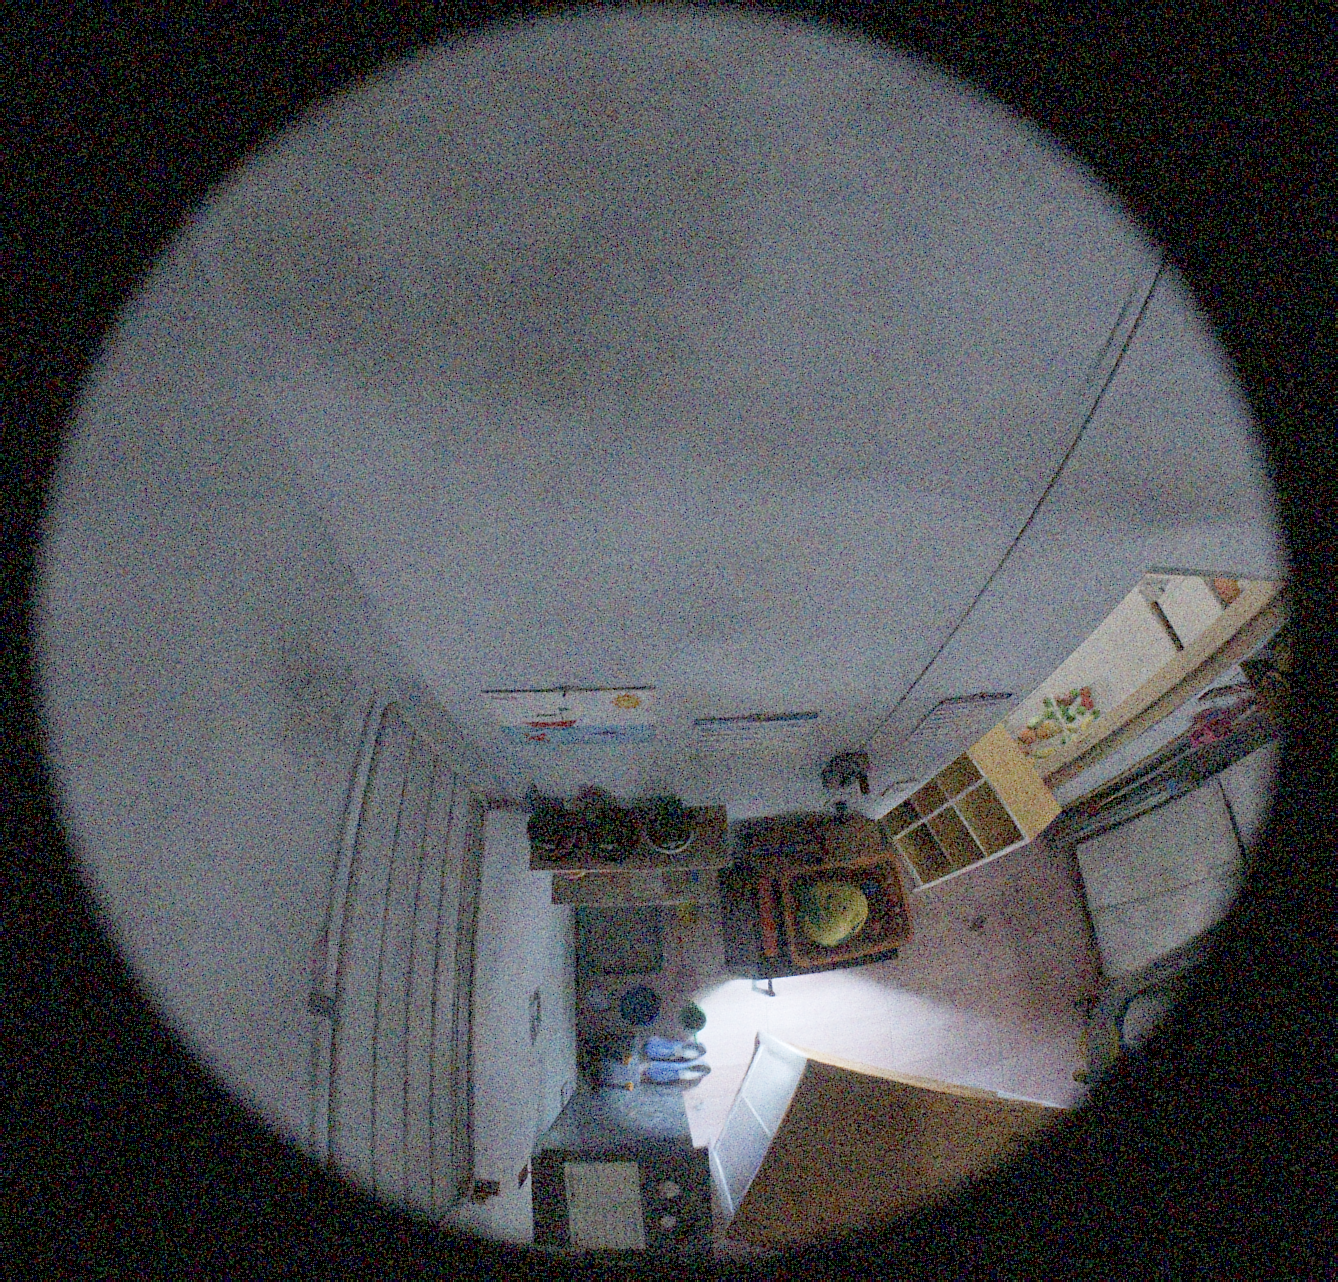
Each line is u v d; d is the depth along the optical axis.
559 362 0.382
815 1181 0.886
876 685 0.856
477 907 0.841
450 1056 0.652
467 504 0.500
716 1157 1.300
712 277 0.328
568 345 0.370
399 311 0.327
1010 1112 0.926
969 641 0.755
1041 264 0.287
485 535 0.538
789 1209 0.835
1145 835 1.652
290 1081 0.296
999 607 0.681
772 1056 1.466
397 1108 0.453
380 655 0.636
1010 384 0.387
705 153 0.250
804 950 1.368
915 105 0.206
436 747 0.737
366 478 0.458
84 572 0.196
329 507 0.482
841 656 0.771
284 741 0.418
